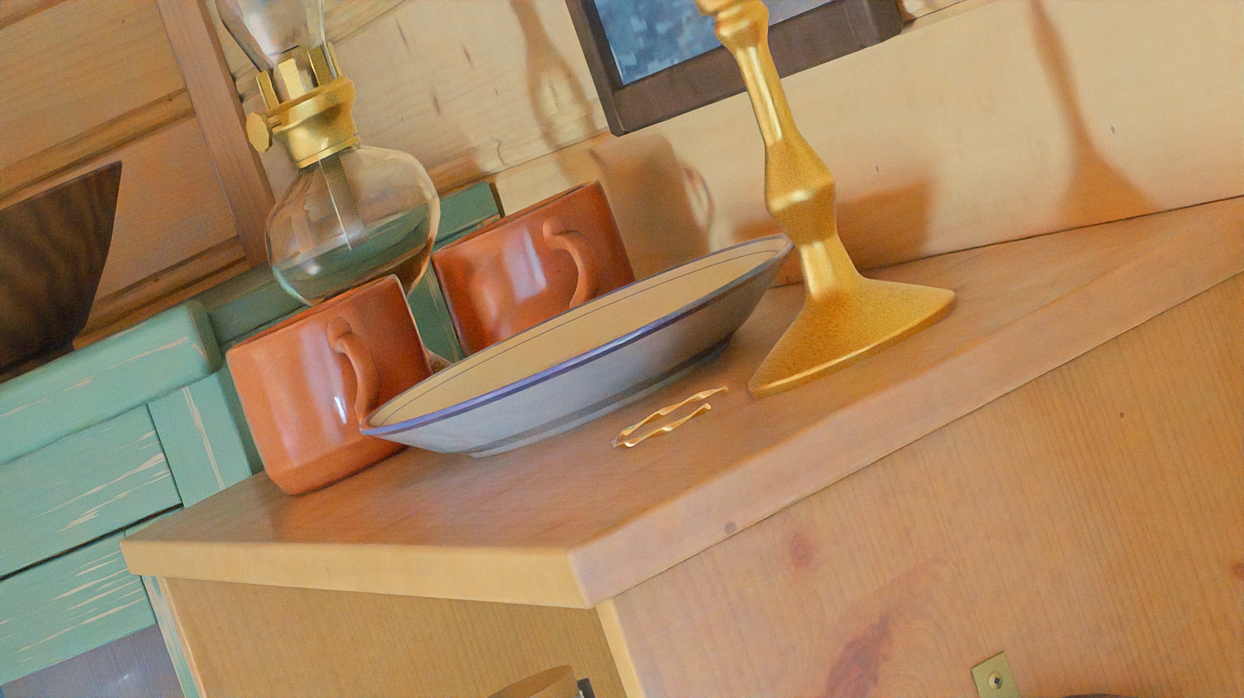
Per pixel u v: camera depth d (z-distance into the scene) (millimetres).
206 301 2310
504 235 1779
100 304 2672
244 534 1720
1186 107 1286
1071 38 1352
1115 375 1236
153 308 2682
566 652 2085
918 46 1487
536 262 1779
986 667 1213
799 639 1195
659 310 1681
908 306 1307
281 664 2031
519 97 2028
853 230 1625
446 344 2116
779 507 1183
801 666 1195
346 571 1484
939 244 1539
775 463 1182
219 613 2021
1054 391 1229
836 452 1189
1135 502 1237
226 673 2021
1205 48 1258
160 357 2060
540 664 2080
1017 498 1223
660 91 1751
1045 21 1368
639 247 1920
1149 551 1238
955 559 1214
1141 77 1310
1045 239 1408
